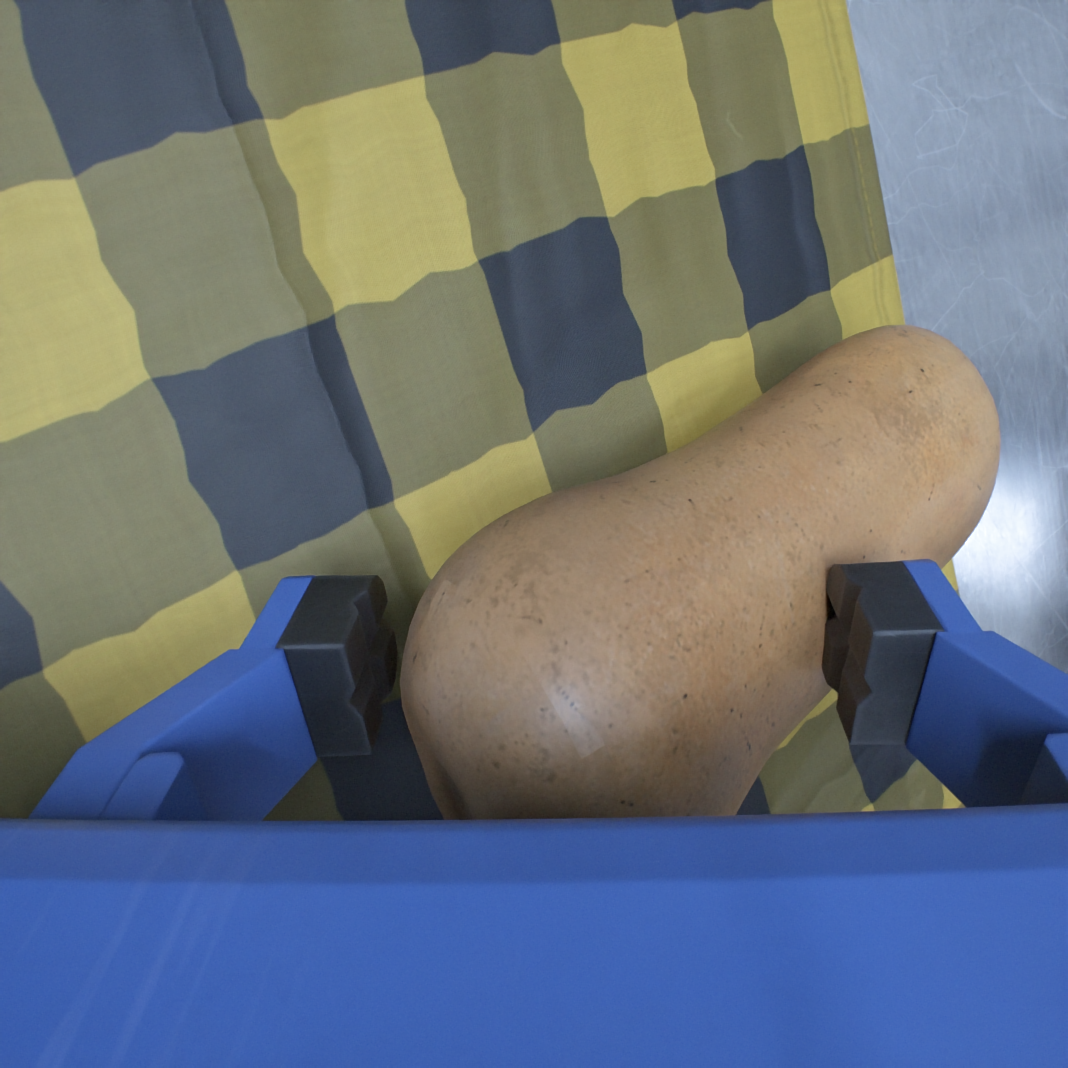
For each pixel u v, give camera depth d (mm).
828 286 167
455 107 123
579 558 89
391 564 124
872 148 171
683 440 151
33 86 95
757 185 155
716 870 50
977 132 191
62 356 99
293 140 111
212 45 105
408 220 121
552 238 134
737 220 153
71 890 50
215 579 111
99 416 102
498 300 130
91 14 97
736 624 93
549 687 81
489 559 92
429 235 123
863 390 119
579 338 138
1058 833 52
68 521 101
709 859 51
